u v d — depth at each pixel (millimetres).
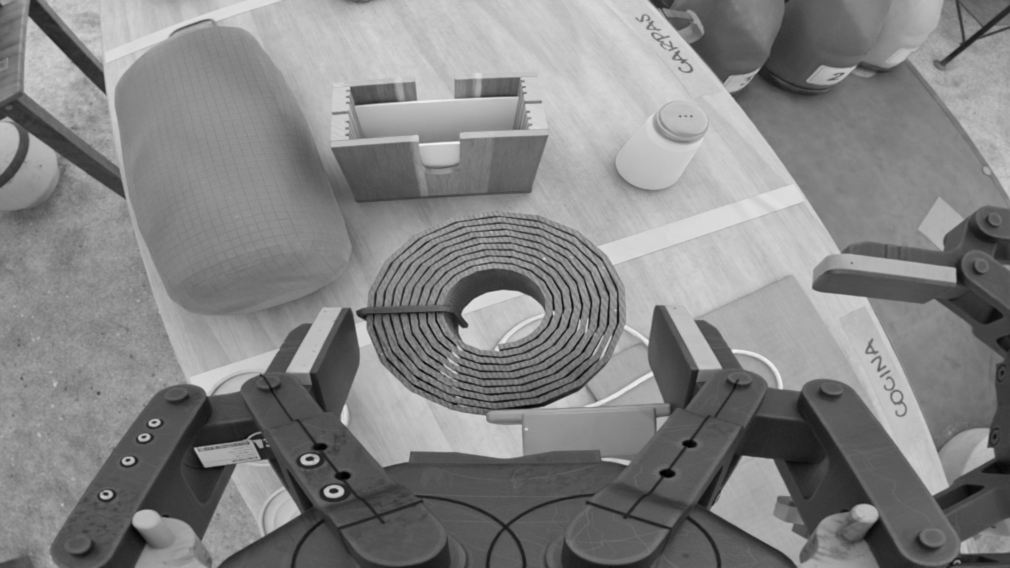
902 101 1439
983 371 1235
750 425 117
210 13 569
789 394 121
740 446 120
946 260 143
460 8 580
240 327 482
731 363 135
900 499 81
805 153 1363
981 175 1395
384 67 554
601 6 590
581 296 156
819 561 79
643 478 87
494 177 481
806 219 533
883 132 1402
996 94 1498
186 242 371
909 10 1147
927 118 1431
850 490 90
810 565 78
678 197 531
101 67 1151
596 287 158
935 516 76
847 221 1320
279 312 487
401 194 503
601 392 478
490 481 95
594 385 479
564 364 150
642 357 487
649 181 509
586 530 75
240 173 387
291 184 406
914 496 81
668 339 146
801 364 491
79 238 1224
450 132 495
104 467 92
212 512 110
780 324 500
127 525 79
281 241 380
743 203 532
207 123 398
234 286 385
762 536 449
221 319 483
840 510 92
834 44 1160
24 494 1052
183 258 372
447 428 469
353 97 428
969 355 1245
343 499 83
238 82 414
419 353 154
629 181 523
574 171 532
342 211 513
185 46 412
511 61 562
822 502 99
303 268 401
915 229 1327
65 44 999
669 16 956
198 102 403
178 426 105
